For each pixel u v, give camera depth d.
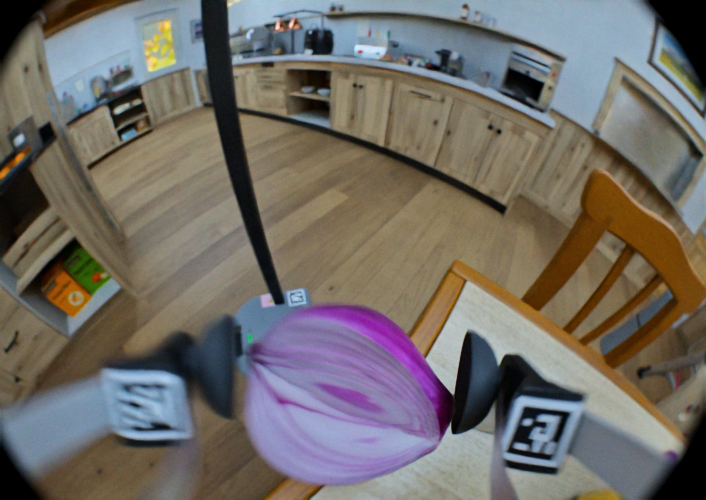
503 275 1.157
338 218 1.369
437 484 0.094
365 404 0.066
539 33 0.807
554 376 0.137
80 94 1.418
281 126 2.398
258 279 1.060
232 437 0.600
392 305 1.016
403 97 1.464
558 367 0.142
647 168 0.749
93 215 0.799
